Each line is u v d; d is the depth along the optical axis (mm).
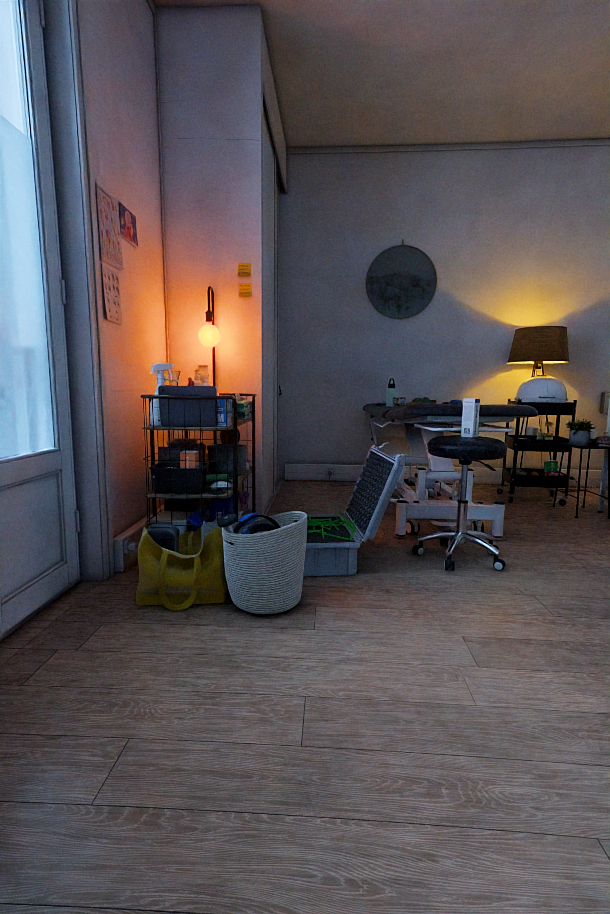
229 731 1248
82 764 1141
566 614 1923
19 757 1164
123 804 1035
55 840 957
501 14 2740
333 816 1010
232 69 2730
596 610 1964
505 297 4280
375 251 4286
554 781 1111
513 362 4254
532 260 4225
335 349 4428
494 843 960
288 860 918
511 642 1703
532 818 1016
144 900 849
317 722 1284
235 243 2861
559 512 3518
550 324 4292
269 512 3411
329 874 894
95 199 2051
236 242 2860
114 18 2245
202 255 2882
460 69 3188
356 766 1140
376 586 2160
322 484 4424
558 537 2921
